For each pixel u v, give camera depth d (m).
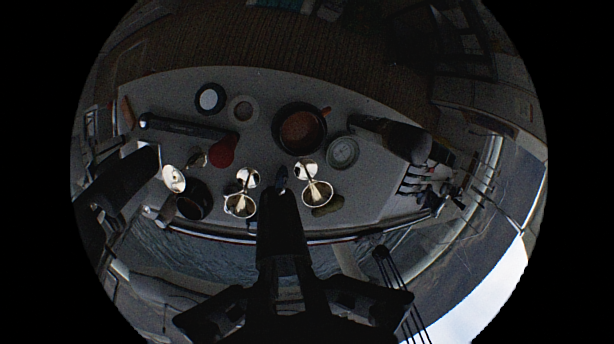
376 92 1.129
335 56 0.918
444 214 1.773
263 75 0.236
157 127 0.172
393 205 0.605
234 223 0.378
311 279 0.074
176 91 0.188
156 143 0.207
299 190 0.374
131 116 0.139
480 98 0.513
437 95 1.089
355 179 0.403
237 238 0.405
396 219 0.653
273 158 0.319
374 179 0.424
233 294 0.053
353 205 0.453
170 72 0.159
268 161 0.319
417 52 0.800
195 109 0.223
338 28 0.789
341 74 1.001
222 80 0.216
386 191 0.469
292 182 0.358
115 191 0.068
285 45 0.804
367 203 0.468
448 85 0.892
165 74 0.155
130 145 0.173
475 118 0.732
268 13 0.618
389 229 0.613
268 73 0.237
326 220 0.454
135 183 0.133
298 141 0.304
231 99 0.240
